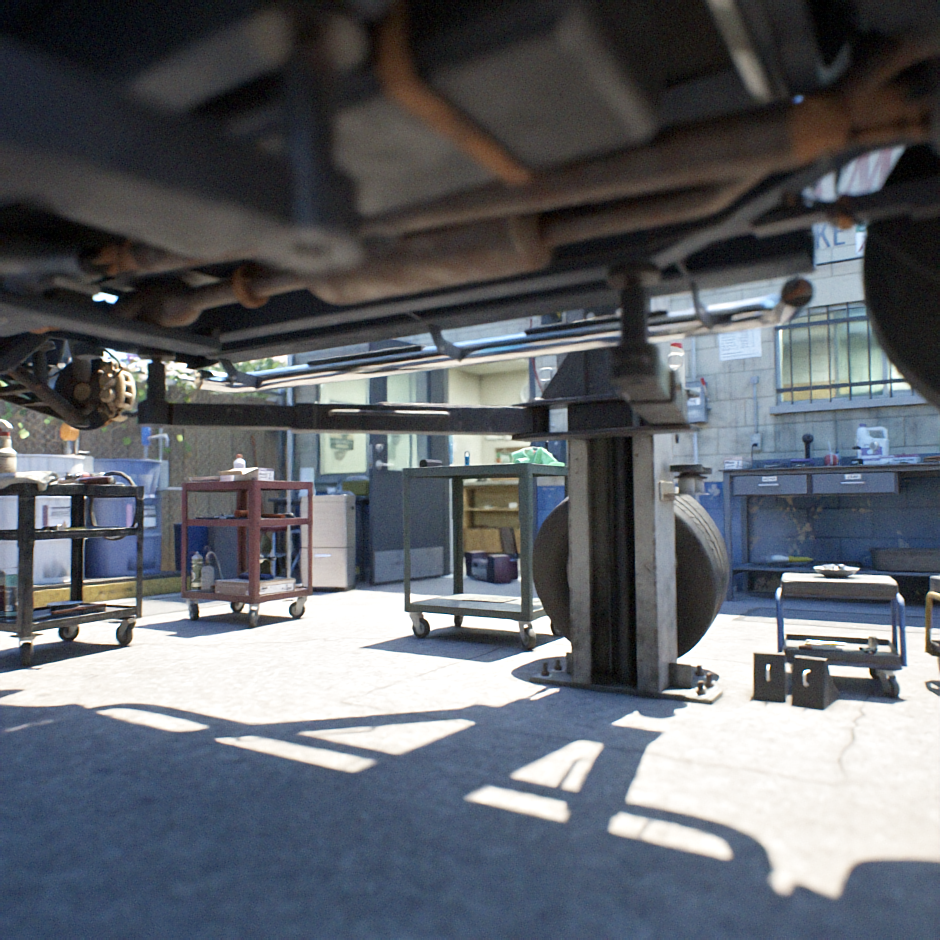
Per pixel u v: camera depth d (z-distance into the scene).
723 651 3.337
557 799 1.679
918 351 1.485
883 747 2.012
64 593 5.121
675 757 1.949
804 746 2.027
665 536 2.645
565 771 1.855
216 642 3.684
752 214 1.522
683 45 1.151
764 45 1.206
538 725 2.244
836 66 1.591
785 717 2.303
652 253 1.575
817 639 2.919
